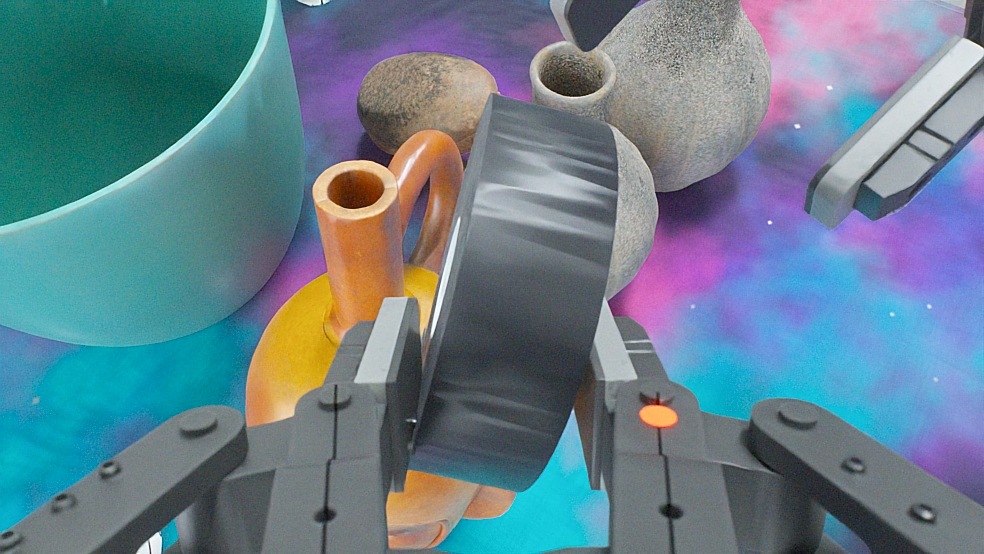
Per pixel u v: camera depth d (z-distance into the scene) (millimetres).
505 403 116
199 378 530
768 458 92
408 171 305
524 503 479
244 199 411
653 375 116
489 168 117
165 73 586
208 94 597
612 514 75
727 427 101
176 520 96
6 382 532
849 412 507
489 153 118
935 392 514
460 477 135
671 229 590
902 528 75
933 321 543
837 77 675
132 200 337
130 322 430
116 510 80
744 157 628
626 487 75
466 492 359
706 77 491
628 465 78
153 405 520
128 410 519
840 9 723
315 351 320
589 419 116
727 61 490
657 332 542
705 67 488
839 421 94
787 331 541
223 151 368
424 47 707
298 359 322
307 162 635
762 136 640
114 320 421
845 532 466
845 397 513
